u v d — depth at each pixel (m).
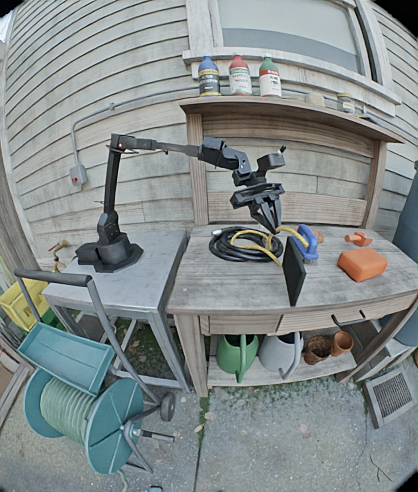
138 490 0.294
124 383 0.475
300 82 0.421
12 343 0.844
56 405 0.324
